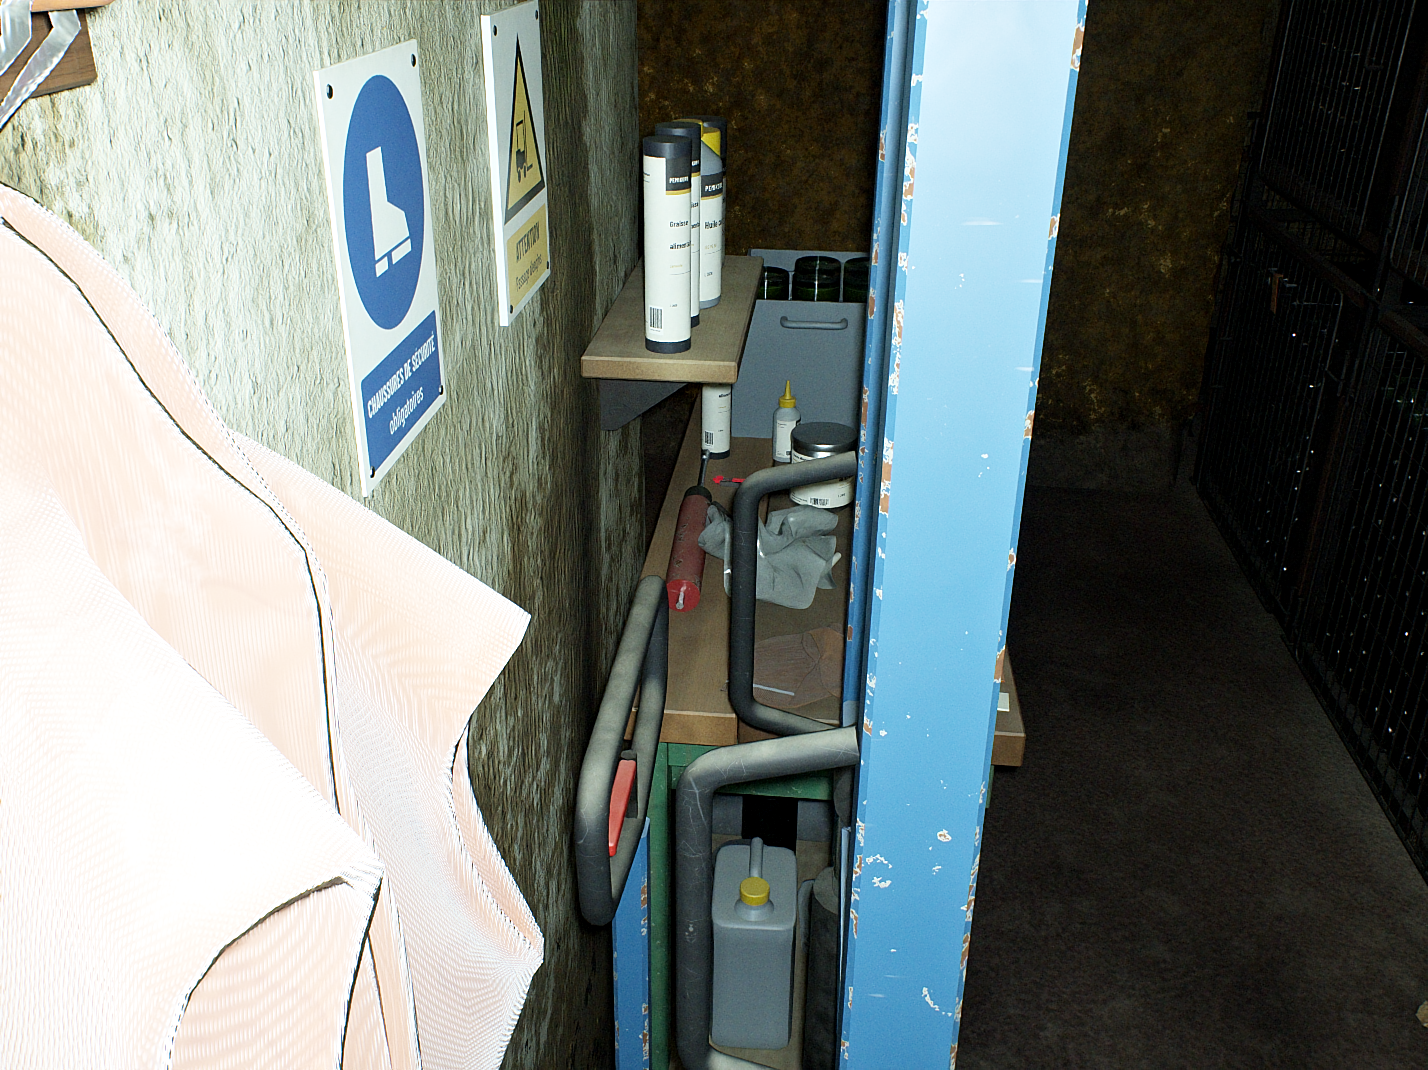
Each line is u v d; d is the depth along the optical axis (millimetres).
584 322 1537
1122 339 4650
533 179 1232
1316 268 3616
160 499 430
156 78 563
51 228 435
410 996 569
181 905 357
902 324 711
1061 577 3999
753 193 4557
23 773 382
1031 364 713
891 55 1114
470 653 523
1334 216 3500
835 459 1315
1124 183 4423
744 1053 2065
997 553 763
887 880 871
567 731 1580
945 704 809
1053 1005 2457
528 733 1361
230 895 359
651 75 4424
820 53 4349
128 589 443
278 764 394
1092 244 4518
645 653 1183
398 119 857
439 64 957
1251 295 4233
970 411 728
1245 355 4243
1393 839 2906
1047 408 4752
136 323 441
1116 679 3479
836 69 4366
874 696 812
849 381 2485
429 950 667
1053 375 4733
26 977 402
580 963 1796
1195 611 3817
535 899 1447
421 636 520
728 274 1855
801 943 2269
